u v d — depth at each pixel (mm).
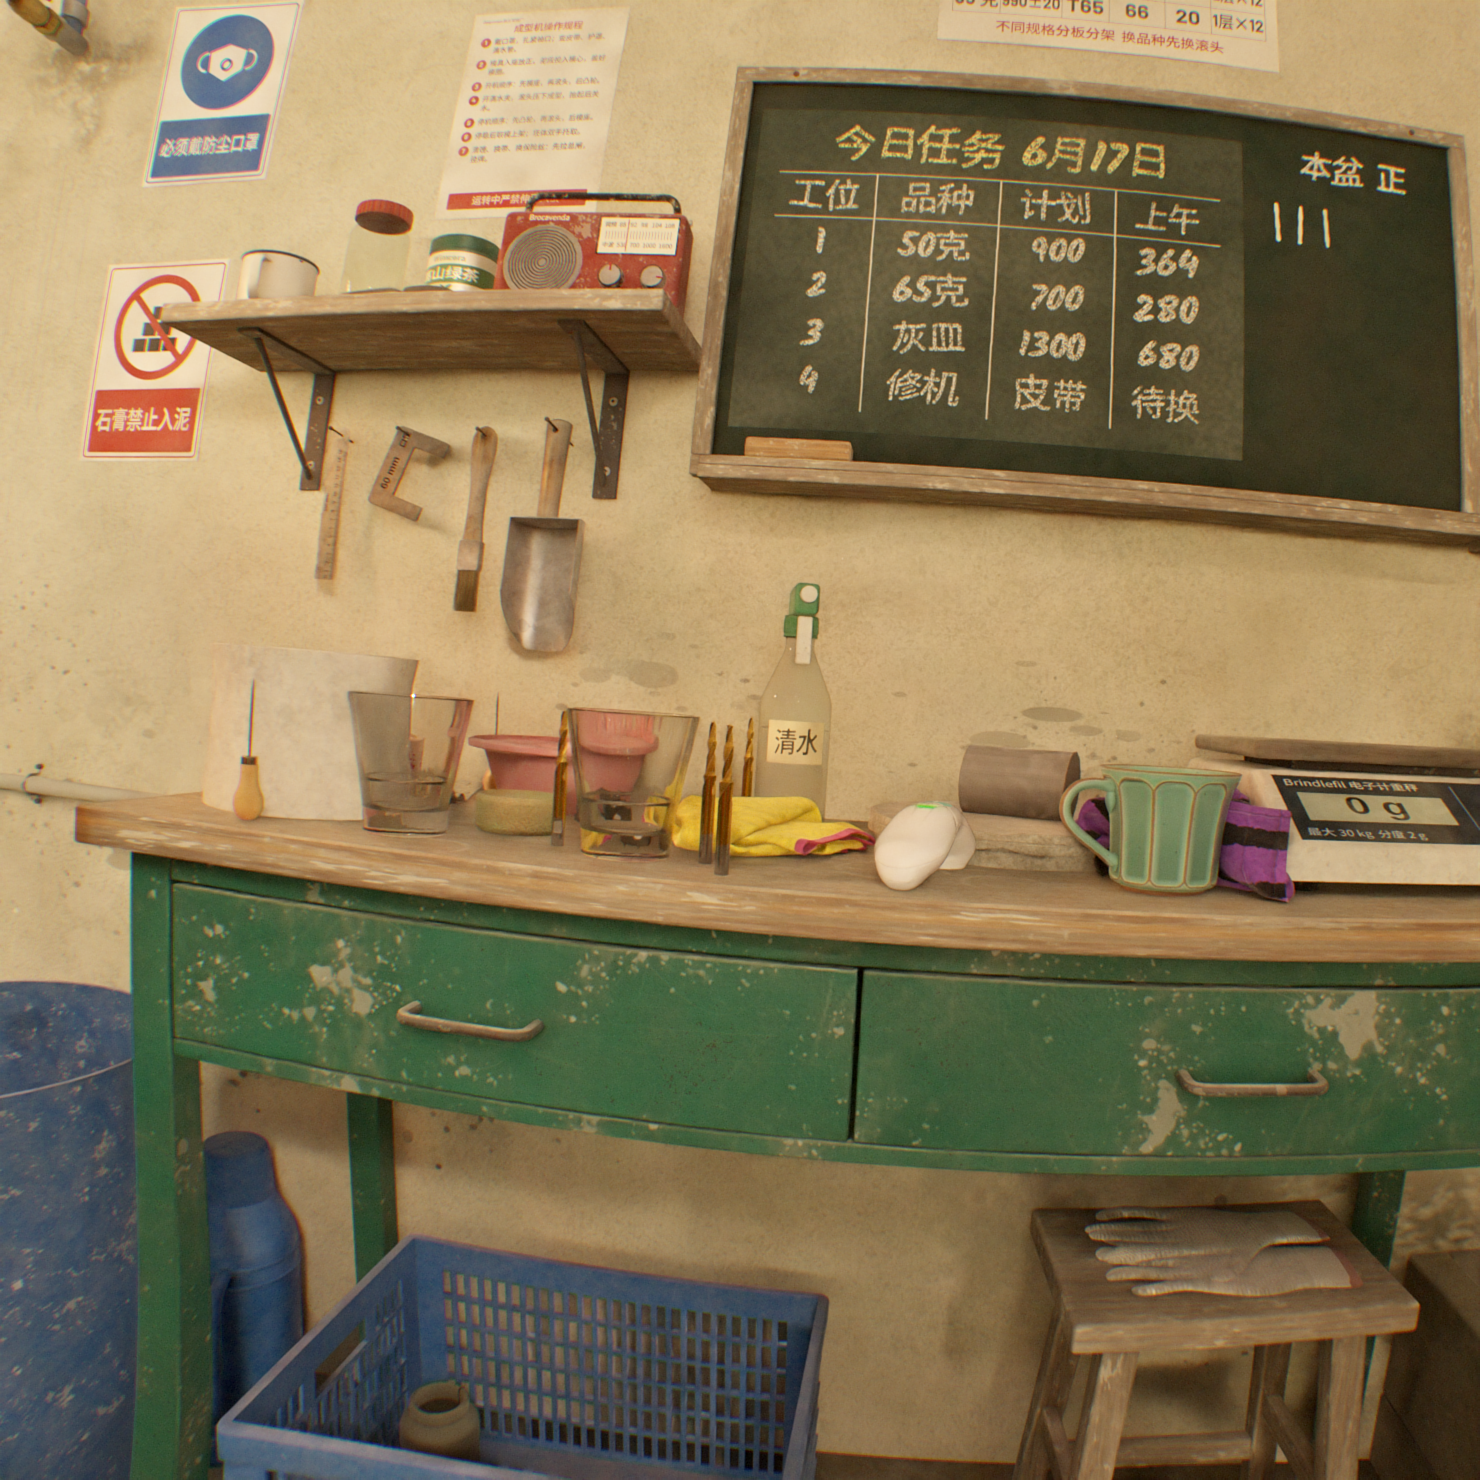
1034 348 1147
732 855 817
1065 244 1151
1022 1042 711
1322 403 1141
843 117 1160
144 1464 707
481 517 1129
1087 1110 709
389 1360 992
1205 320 1146
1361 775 876
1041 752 965
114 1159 840
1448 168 1148
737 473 1085
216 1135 1038
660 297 966
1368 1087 706
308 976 719
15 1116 758
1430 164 1150
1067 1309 772
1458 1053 706
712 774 767
